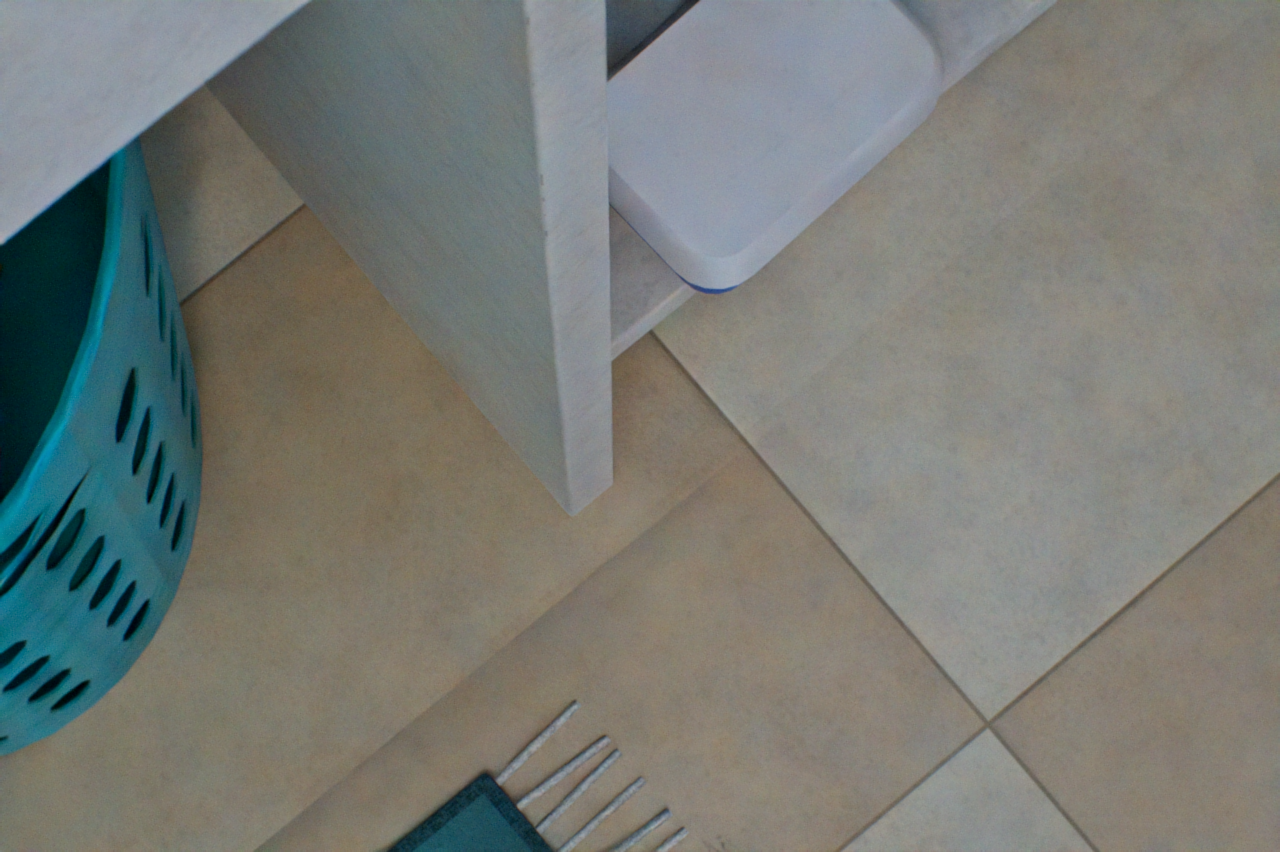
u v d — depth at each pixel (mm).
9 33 421
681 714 1197
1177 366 1221
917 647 1201
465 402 1217
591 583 1205
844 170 970
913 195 1233
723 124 971
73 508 868
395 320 1223
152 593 1123
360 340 1221
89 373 793
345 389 1218
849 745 1195
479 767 1193
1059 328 1224
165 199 1231
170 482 1206
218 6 466
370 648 1200
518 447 1193
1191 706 1198
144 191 896
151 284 919
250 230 1229
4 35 420
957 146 1236
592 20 684
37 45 431
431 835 1182
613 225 1024
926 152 1236
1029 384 1220
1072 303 1225
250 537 1208
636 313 1019
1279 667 1201
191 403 1154
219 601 1203
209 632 1201
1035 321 1224
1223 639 1203
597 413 1068
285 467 1212
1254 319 1225
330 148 1053
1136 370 1221
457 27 720
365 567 1206
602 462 1154
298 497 1210
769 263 1228
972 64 1046
